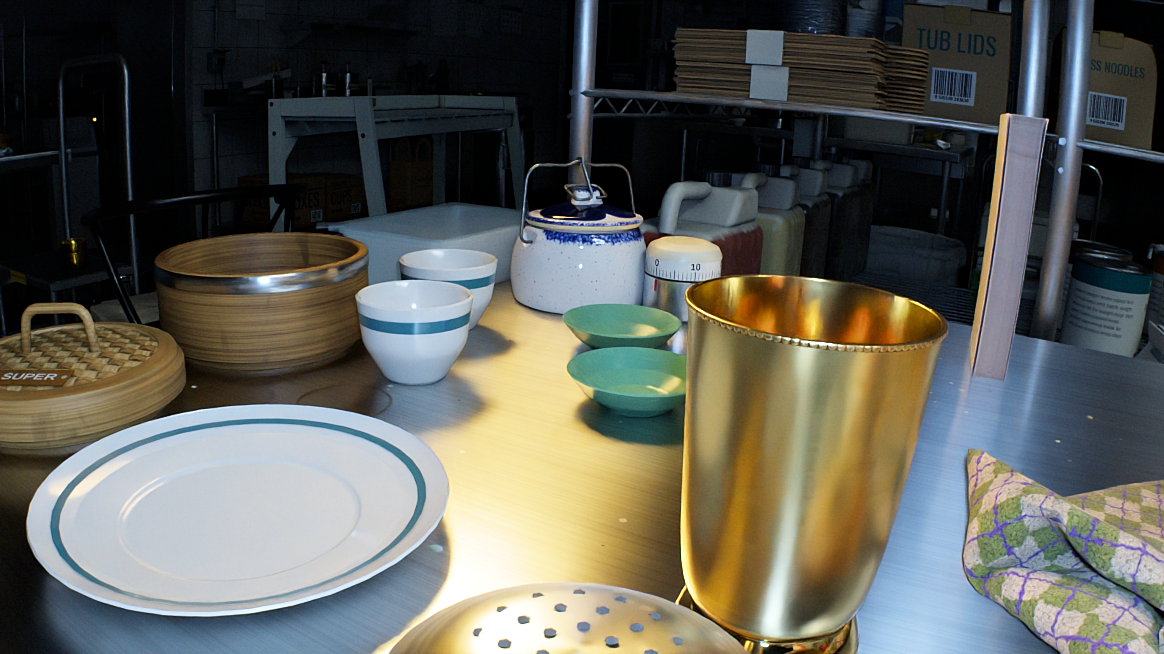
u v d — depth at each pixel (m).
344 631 0.261
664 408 0.443
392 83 5.258
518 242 0.673
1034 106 0.636
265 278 0.476
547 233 0.647
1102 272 1.191
